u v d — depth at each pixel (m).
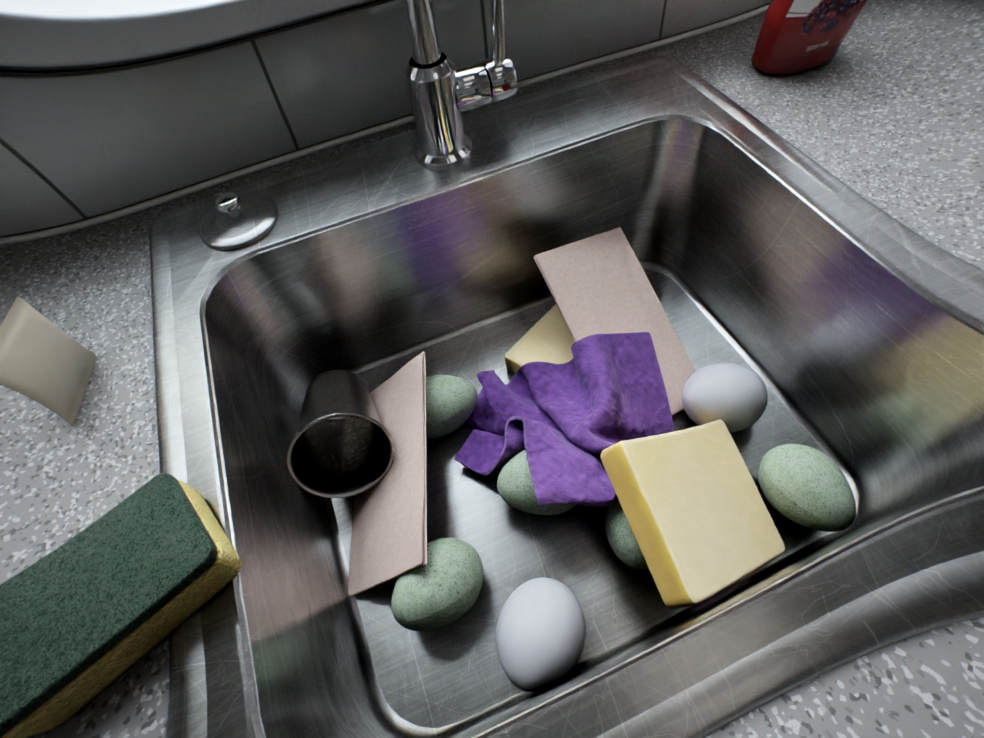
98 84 0.412
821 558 0.265
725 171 0.482
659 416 0.486
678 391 0.502
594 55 0.554
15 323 0.329
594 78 0.533
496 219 0.501
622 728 0.231
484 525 0.462
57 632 0.247
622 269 0.526
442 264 0.514
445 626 0.420
